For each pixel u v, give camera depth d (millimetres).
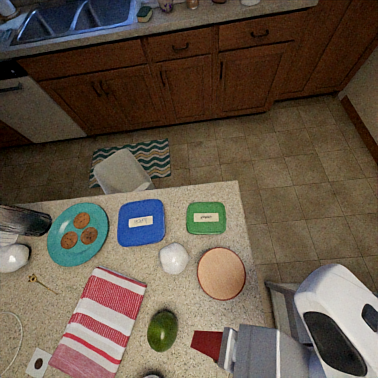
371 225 1293
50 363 399
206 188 557
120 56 1149
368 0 1082
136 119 1651
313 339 110
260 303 423
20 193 1739
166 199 557
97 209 553
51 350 429
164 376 388
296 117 1755
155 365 397
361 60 1424
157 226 473
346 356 97
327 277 124
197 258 477
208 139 1761
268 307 1162
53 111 1500
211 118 1735
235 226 501
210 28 1047
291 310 965
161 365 396
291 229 1340
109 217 552
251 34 1084
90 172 1748
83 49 1097
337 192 1416
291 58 1367
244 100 1545
